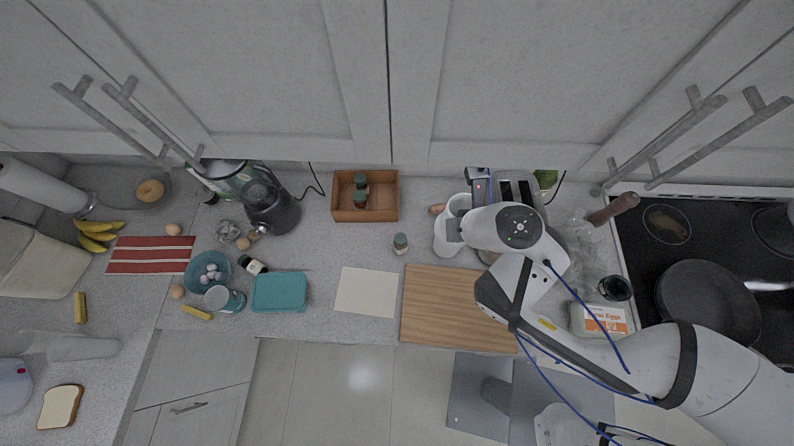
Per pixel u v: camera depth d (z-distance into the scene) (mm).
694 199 979
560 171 978
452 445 1489
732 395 299
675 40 269
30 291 846
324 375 1642
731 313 829
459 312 856
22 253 795
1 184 860
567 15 256
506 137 410
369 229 992
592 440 603
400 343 846
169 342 996
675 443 1451
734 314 826
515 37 278
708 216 953
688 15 249
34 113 434
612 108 349
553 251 435
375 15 261
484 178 568
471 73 318
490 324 839
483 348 815
